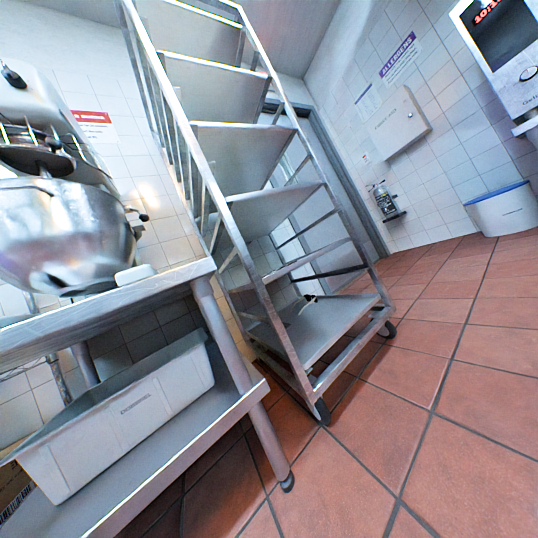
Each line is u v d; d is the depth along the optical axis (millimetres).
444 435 350
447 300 752
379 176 1857
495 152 1215
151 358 613
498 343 478
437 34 1238
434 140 1434
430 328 642
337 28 1698
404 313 802
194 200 857
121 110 1061
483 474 285
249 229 853
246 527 350
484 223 1194
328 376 458
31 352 346
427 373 486
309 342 573
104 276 465
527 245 889
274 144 726
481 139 1244
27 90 437
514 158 1163
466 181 1372
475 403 376
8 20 926
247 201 528
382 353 629
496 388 385
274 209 724
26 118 399
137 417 385
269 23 1542
